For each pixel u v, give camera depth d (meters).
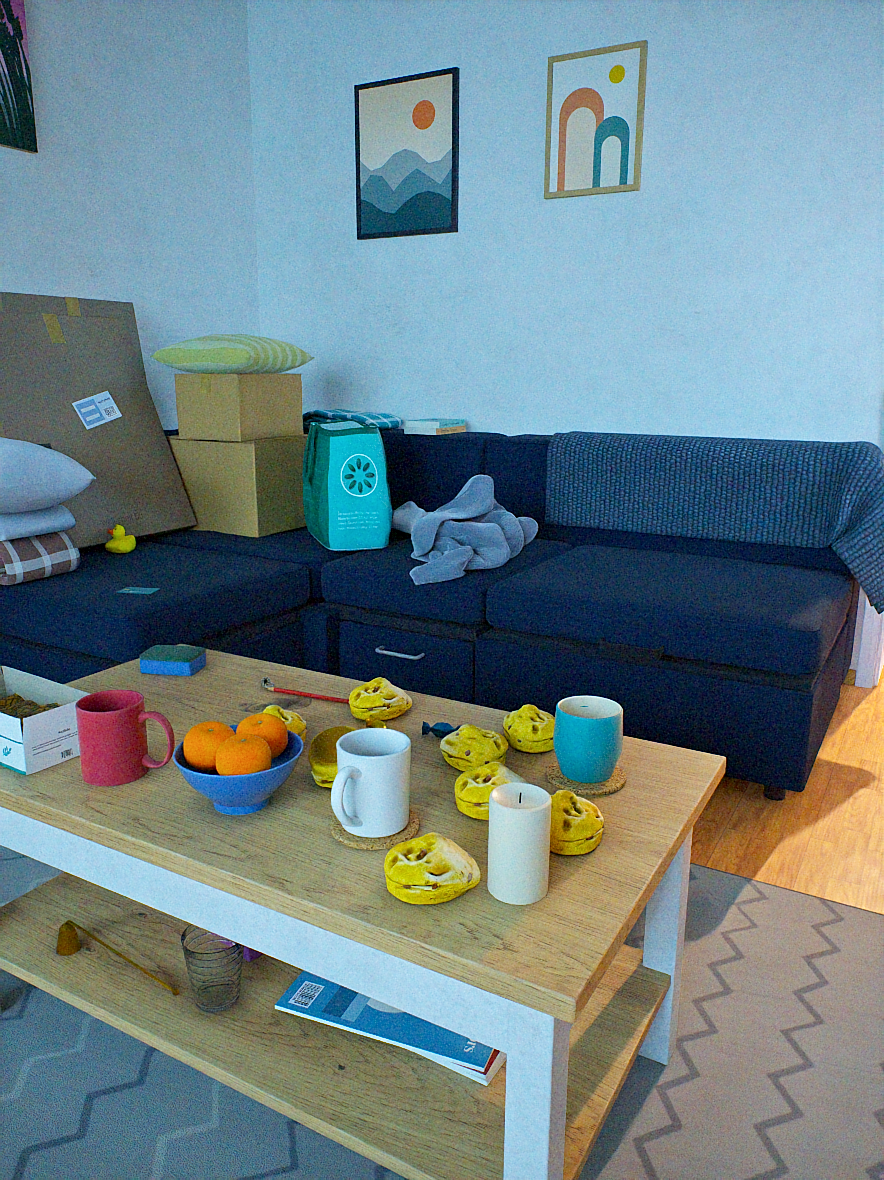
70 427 2.598
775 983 1.421
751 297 2.714
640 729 2.120
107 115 2.916
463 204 3.114
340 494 2.549
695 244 2.763
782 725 1.951
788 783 1.970
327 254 3.430
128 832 0.993
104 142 2.918
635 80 2.739
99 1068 1.243
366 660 2.490
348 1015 1.115
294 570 2.444
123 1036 1.303
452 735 1.164
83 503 2.564
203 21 3.214
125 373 2.823
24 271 2.728
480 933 0.818
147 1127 1.147
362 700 1.300
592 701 1.146
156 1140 1.127
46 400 2.556
